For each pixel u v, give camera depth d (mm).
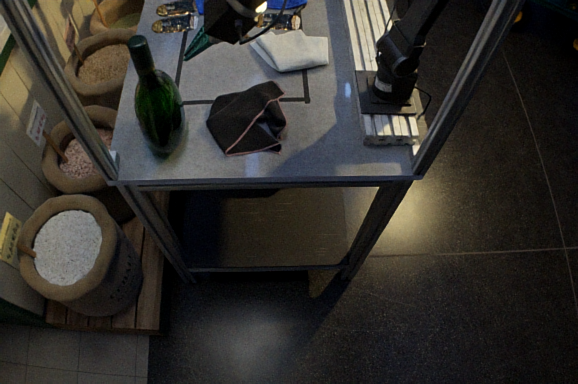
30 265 1185
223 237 1575
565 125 2177
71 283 1191
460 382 1590
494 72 2311
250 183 968
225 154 934
